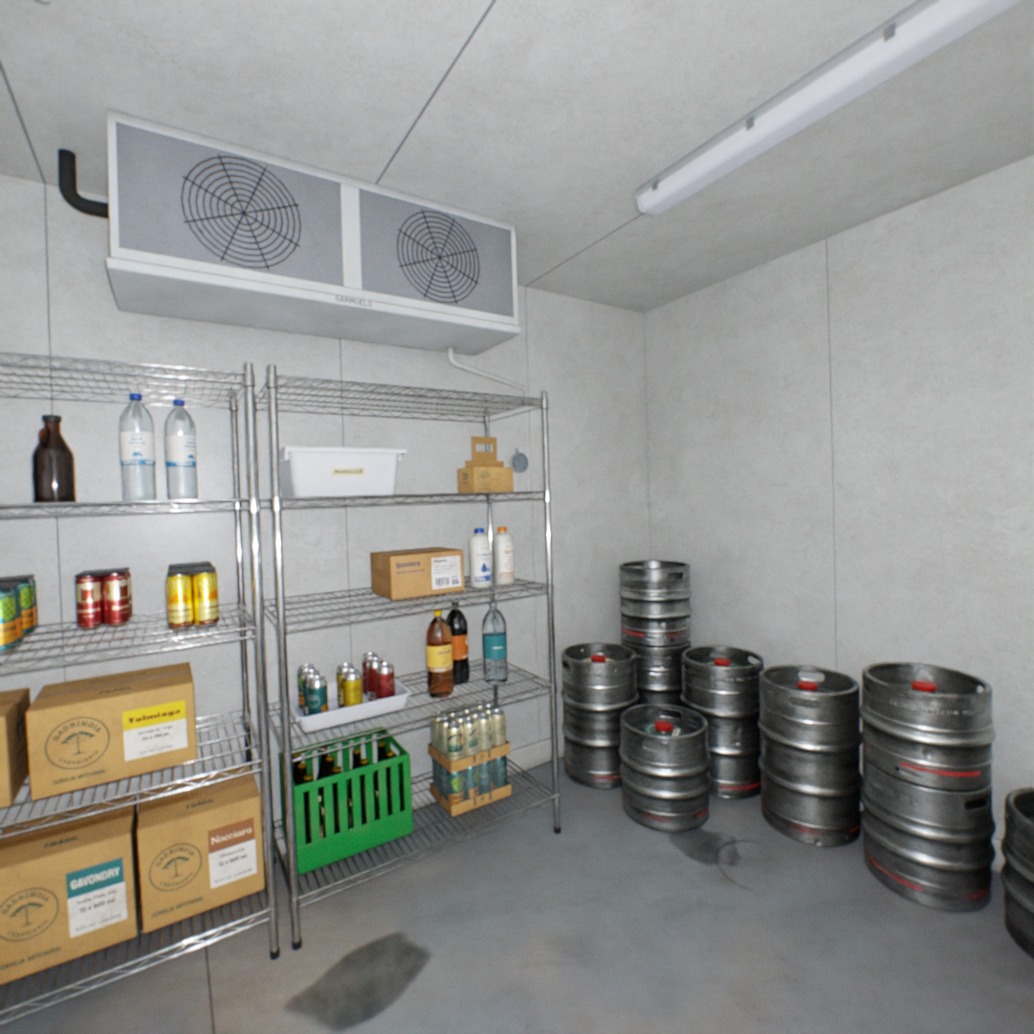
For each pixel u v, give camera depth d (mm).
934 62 1334
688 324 2910
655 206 1838
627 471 3107
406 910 1788
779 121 1436
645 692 2739
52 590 1727
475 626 2569
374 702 1869
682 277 2671
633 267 2537
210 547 1973
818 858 1970
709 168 1634
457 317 1958
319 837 1768
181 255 1503
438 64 1309
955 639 1952
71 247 1754
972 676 1836
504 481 2226
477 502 2576
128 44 1211
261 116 1463
